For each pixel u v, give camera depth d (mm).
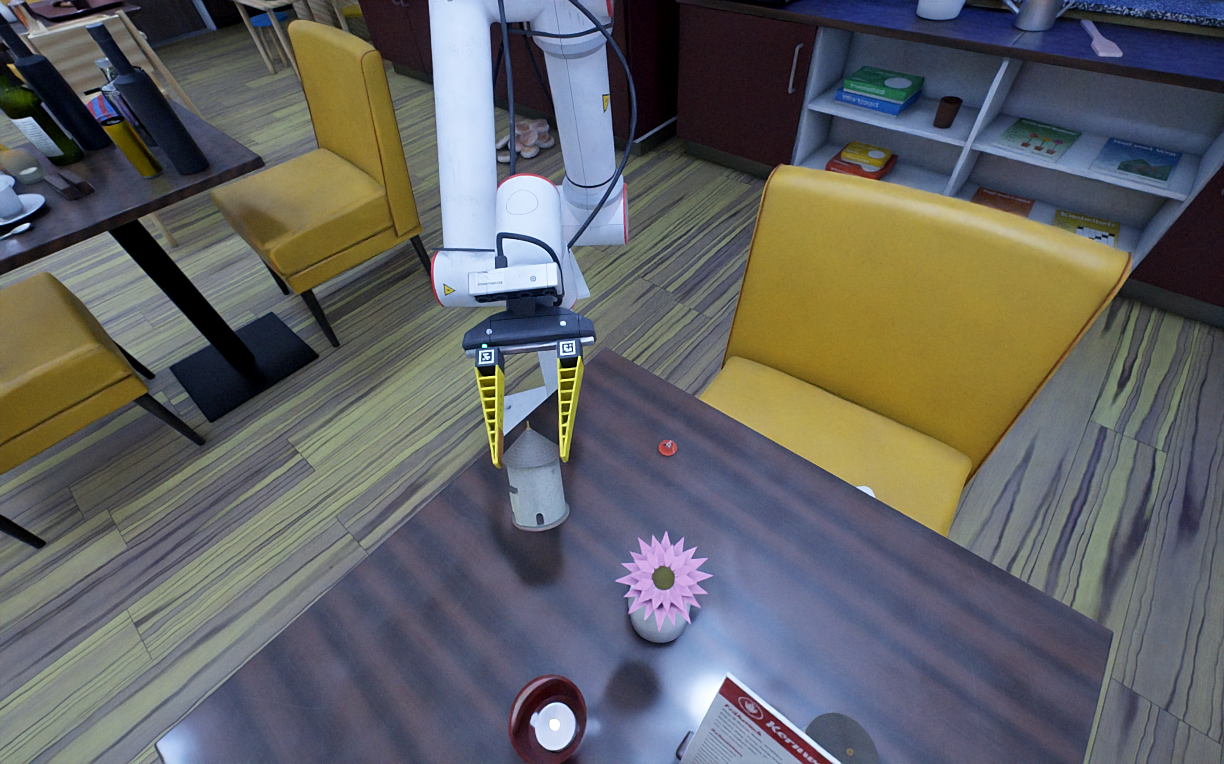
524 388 1792
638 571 390
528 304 546
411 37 3350
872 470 990
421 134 3153
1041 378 860
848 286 992
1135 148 1805
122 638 1324
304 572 1410
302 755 510
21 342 1376
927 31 1768
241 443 1707
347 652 568
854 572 593
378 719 526
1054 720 494
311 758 508
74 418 1406
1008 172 2148
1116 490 1431
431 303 2116
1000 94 1868
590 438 733
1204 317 1802
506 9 674
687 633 561
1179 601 1242
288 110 3514
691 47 2334
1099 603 1249
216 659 1279
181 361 1959
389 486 1570
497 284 514
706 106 2463
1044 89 1922
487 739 509
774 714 329
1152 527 1360
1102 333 1806
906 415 1047
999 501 1430
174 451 1701
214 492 1591
